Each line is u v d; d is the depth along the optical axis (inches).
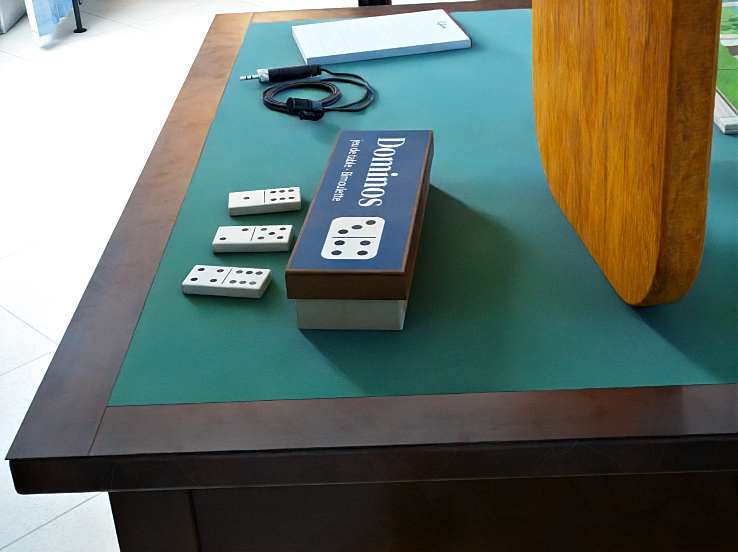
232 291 26.39
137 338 25.12
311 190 31.39
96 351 24.75
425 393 22.67
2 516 64.85
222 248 28.37
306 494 23.64
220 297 26.50
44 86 129.76
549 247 27.72
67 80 131.15
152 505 23.75
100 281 27.51
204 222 30.02
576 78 26.45
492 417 21.85
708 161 21.43
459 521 23.91
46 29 143.06
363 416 22.12
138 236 29.52
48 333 82.15
